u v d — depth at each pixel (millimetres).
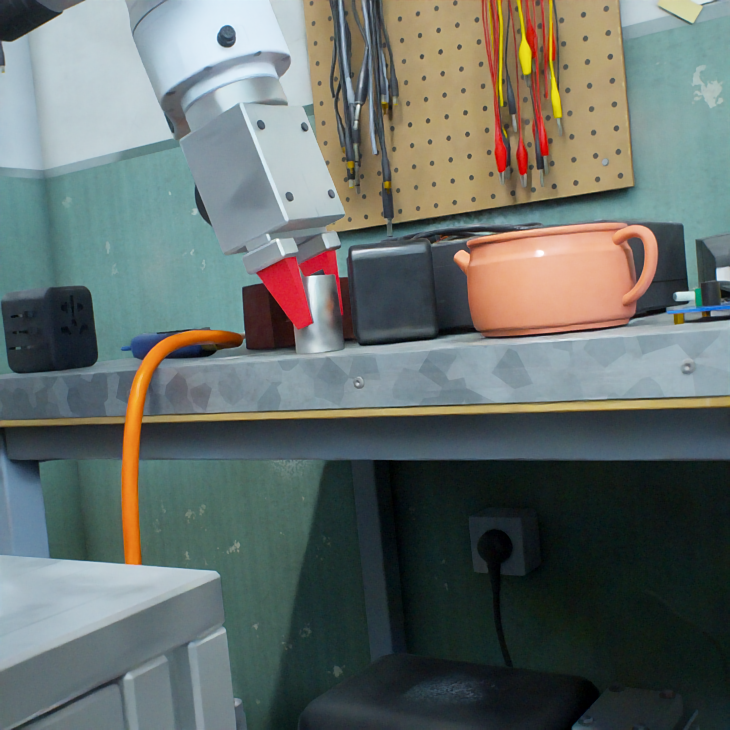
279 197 577
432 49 1153
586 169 1066
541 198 1097
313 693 1366
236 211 592
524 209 1126
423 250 631
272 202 579
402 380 531
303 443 617
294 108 626
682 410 486
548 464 1140
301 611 1363
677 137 1026
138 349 836
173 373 624
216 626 283
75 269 1547
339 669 1337
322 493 1324
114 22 1452
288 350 717
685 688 1077
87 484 1580
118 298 1501
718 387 441
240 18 583
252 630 1416
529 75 1047
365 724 844
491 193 1130
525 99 1096
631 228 532
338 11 1183
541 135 1039
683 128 1021
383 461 1234
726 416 475
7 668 223
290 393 574
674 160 1030
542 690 860
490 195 1131
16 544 783
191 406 618
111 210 1491
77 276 1546
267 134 589
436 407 523
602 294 531
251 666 1424
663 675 1089
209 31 577
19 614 260
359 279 632
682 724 792
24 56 1550
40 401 697
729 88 993
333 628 1335
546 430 526
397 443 579
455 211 1157
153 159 1434
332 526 1320
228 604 1437
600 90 1049
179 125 658
